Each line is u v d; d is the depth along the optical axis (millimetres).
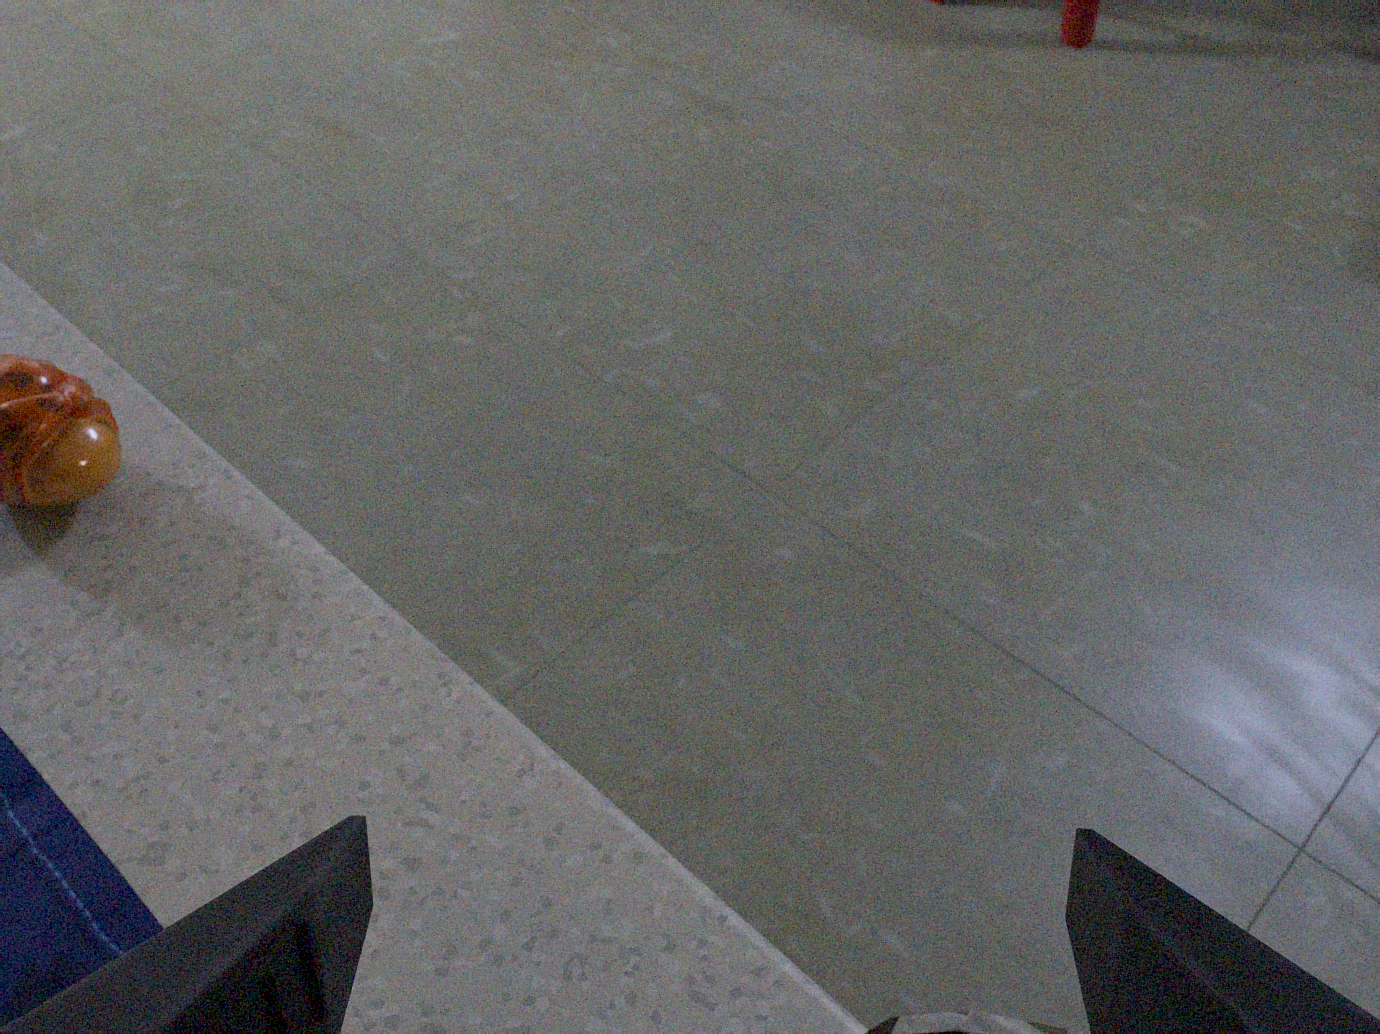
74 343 351
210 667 278
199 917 100
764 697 1179
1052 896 1050
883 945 1019
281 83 1918
